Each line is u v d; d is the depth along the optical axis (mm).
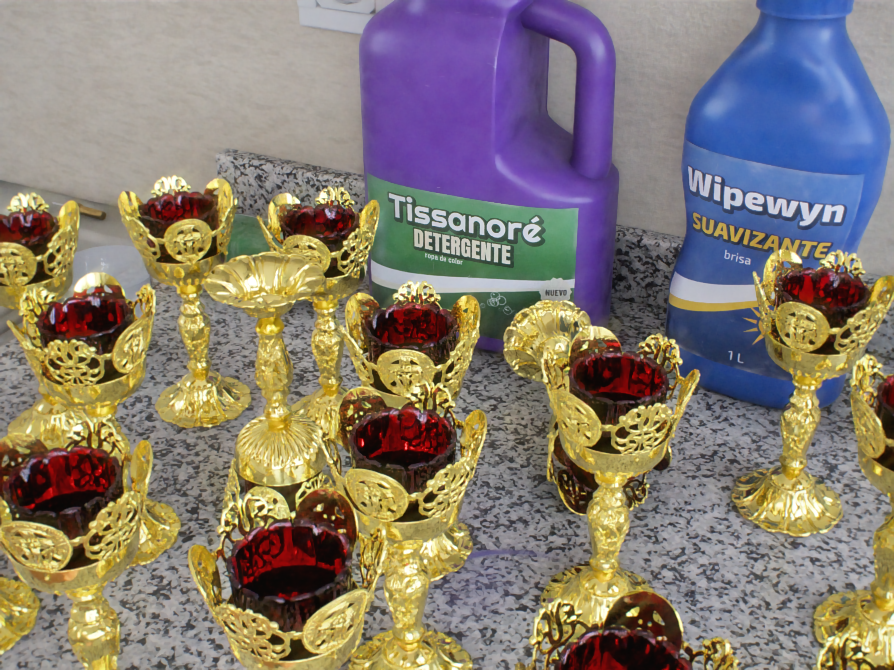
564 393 480
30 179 1088
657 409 474
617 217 829
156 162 1006
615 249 818
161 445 684
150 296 562
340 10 846
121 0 944
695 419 705
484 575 586
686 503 635
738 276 686
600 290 752
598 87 692
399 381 525
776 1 614
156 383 742
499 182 708
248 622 376
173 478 657
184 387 709
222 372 753
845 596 570
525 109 725
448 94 694
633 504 630
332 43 872
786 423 604
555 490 645
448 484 445
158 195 682
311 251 619
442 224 737
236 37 909
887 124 637
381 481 436
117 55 972
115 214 1028
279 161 932
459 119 698
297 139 927
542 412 712
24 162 1081
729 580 583
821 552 601
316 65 887
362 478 438
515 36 688
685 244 709
